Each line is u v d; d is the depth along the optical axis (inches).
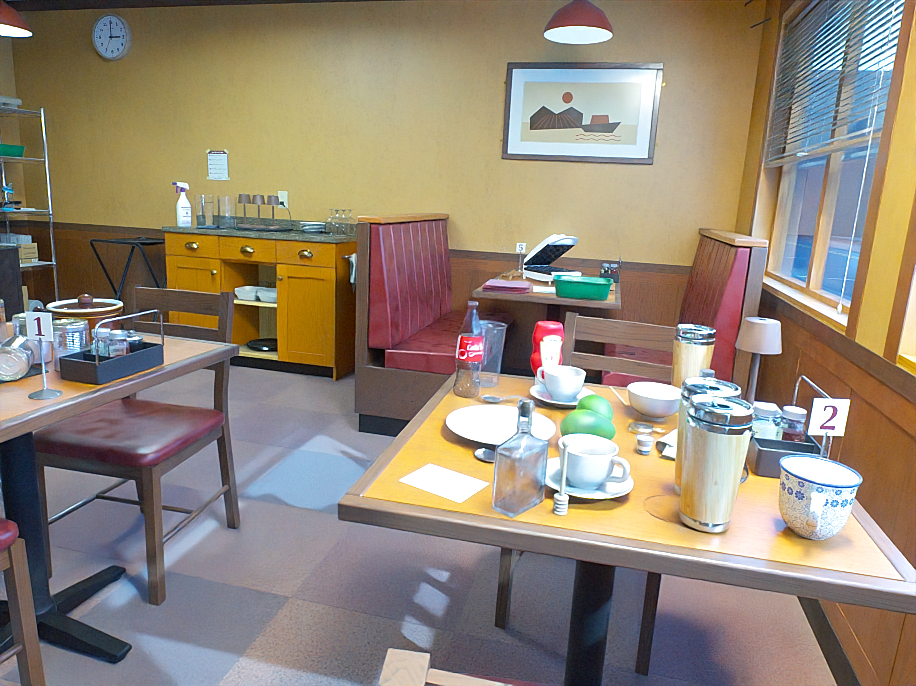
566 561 83.60
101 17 170.79
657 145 144.84
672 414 50.38
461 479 38.74
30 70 181.39
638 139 145.30
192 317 163.92
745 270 101.98
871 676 56.71
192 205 177.15
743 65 137.52
